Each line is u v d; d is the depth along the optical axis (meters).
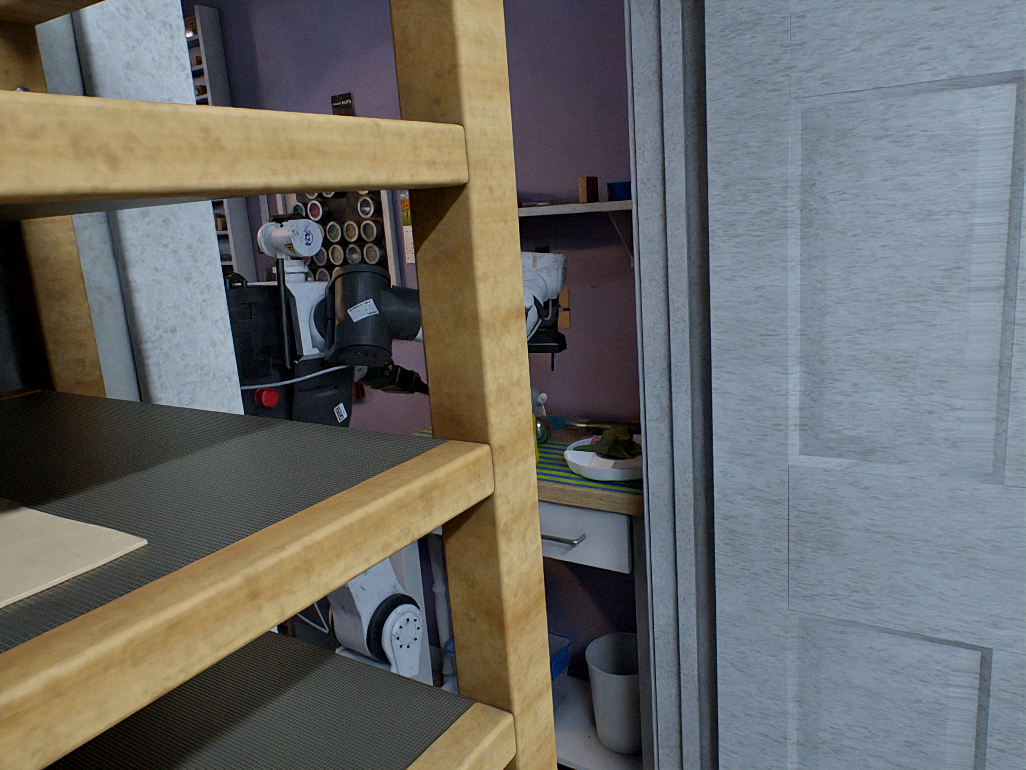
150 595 0.149
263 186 0.155
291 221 1.396
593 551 1.546
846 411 1.110
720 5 1.072
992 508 1.042
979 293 0.997
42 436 0.280
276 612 0.164
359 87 2.168
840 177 1.047
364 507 0.187
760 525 1.211
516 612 0.246
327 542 0.175
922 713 1.152
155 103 0.136
